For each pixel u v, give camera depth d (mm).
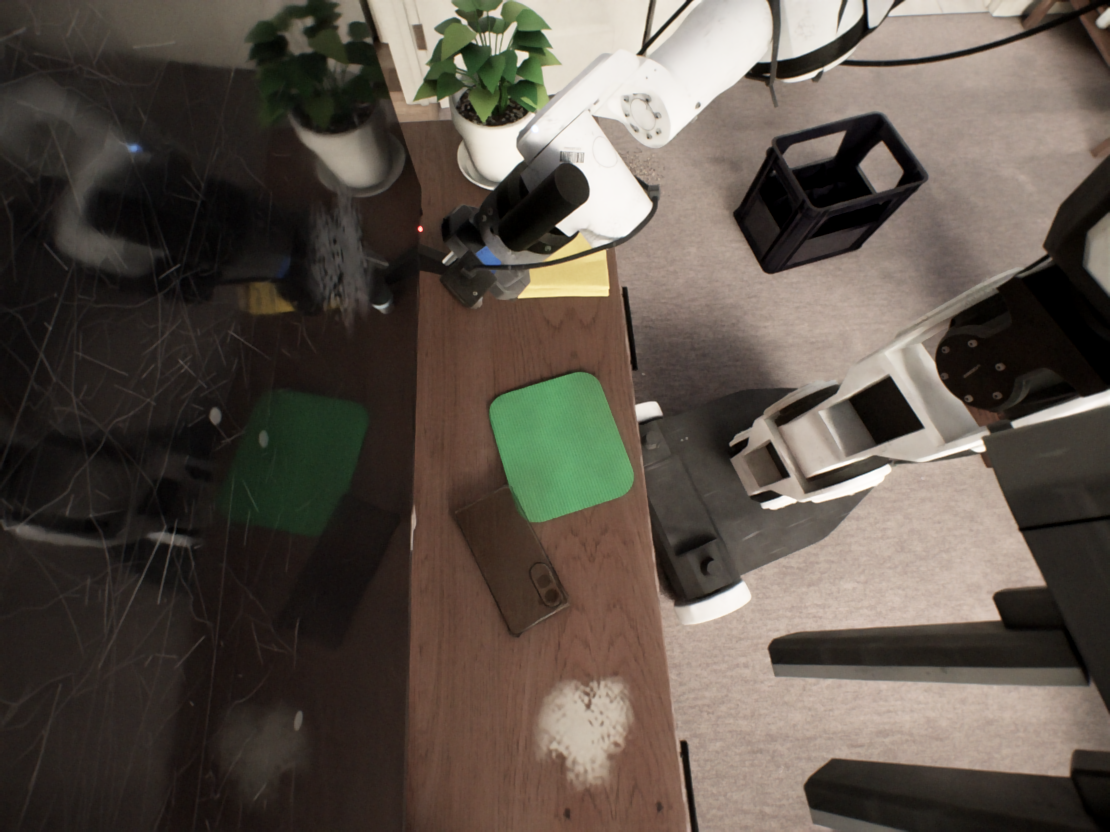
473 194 768
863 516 1450
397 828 430
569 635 565
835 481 827
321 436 324
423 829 507
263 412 257
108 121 171
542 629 567
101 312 164
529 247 472
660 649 561
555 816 510
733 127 1934
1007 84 2006
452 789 518
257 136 267
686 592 1214
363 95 453
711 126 1935
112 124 173
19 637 133
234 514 228
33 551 138
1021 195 1826
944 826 96
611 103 431
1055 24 362
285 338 285
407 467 529
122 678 164
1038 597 97
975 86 2003
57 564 144
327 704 311
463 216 553
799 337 1638
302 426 299
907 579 1393
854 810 109
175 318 198
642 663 556
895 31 2106
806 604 1372
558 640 564
